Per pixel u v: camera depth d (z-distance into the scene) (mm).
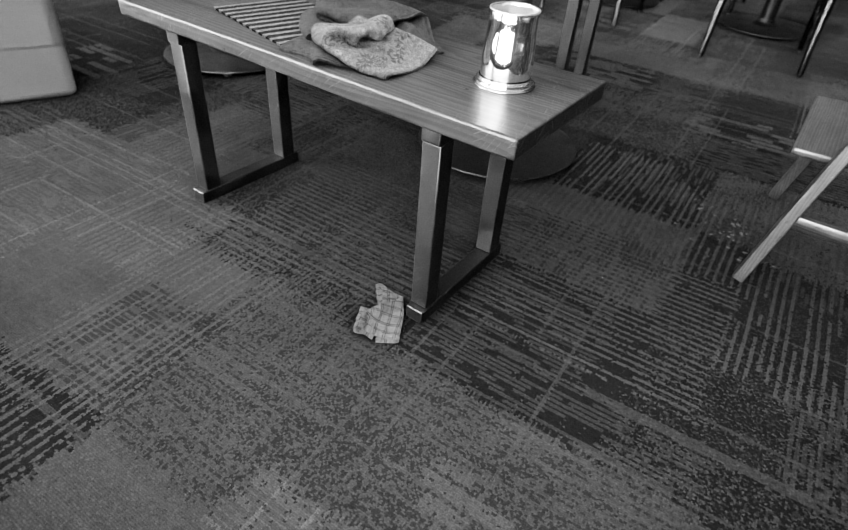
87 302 1142
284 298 1188
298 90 2087
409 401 996
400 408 983
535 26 916
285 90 1517
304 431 936
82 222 1354
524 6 951
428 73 1009
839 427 1018
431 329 1142
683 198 1635
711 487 905
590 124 2014
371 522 824
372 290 1226
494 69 943
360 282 1244
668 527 848
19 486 834
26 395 958
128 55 2252
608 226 1492
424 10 3088
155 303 1152
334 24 1056
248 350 1068
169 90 2005
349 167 1656
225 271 1245
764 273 1371
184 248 1300
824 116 1345
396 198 1537
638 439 968
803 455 965
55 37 1798
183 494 839
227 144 1715
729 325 1214
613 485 896
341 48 1001
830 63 2782
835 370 1129
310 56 1024
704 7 3581
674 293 1287
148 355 1044
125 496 831
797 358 1148
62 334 1070
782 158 1892
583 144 1880
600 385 1057
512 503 861
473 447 932
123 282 1196
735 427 1002
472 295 1234
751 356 1144
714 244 1456
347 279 1250
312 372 1035
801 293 1319
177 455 888
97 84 2007
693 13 3433
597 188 1650
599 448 948
